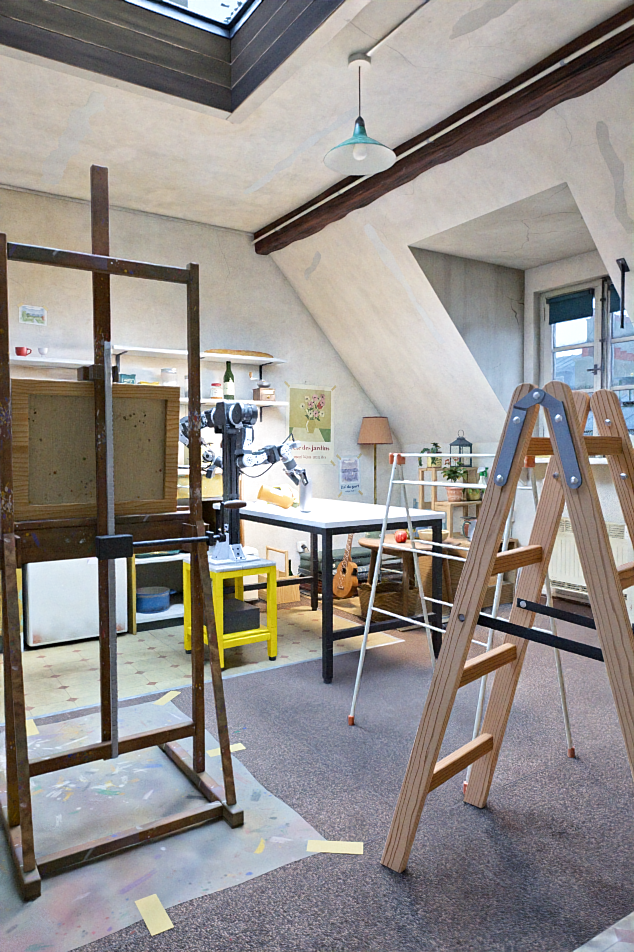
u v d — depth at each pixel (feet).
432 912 4.692
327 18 7.383
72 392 5.865
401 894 4.884
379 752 7.171
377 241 12.529
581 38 7.792
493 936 4.458
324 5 7.401
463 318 12.943
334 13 7.314
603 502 12.461
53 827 5.767
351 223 12.644
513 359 13.759
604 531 4.139
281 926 4.562
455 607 4.831
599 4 7.262
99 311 5.875
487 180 10.048
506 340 13.626
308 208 12.970
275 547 15.439
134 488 6.361
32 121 9.774
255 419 9.900
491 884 4.990
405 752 7.168
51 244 12.567
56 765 5.701
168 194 12.592
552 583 13.005
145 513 6.395
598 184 8.977
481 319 13.213
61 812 6.009
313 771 6.756
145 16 8.733
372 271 13.240
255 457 9.843
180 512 6.511
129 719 8.072
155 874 5.122
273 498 10.960
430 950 4.337
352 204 11.888
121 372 13.364
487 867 5.193
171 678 9.519
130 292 13.411
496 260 13.110
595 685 9.160
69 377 12.821
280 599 14.128
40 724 7.952
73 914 4.686
